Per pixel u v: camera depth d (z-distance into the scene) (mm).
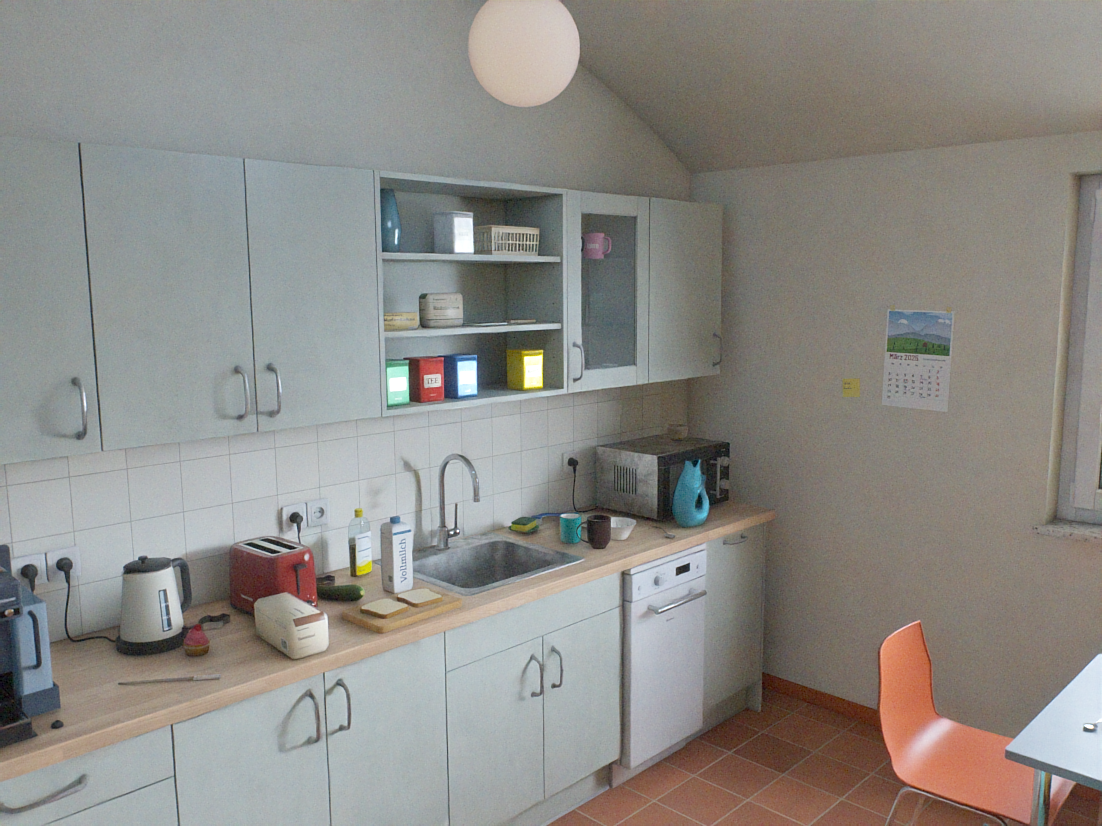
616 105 3838
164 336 2268
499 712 2867
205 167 2300
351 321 2644
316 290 2554
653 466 3635
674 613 3423
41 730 1963
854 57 3135
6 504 2343
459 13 3220
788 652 4138
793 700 4108
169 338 2277
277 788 2329
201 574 2733
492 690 2836
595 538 3264
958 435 3502
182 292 2289
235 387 2412
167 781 2120
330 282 2583
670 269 3666
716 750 3672
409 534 2833
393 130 3073
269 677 2238
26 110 2298
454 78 3231
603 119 3790
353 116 2960
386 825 2590
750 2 2984
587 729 3180
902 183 3551
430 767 2687
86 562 2496
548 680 3014
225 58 2645
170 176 2241
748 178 4028
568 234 3238
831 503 3910
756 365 4100
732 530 3637
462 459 3155
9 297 2018
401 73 3074
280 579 2563
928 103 3243
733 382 4195
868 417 3751
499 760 2887
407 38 3077
